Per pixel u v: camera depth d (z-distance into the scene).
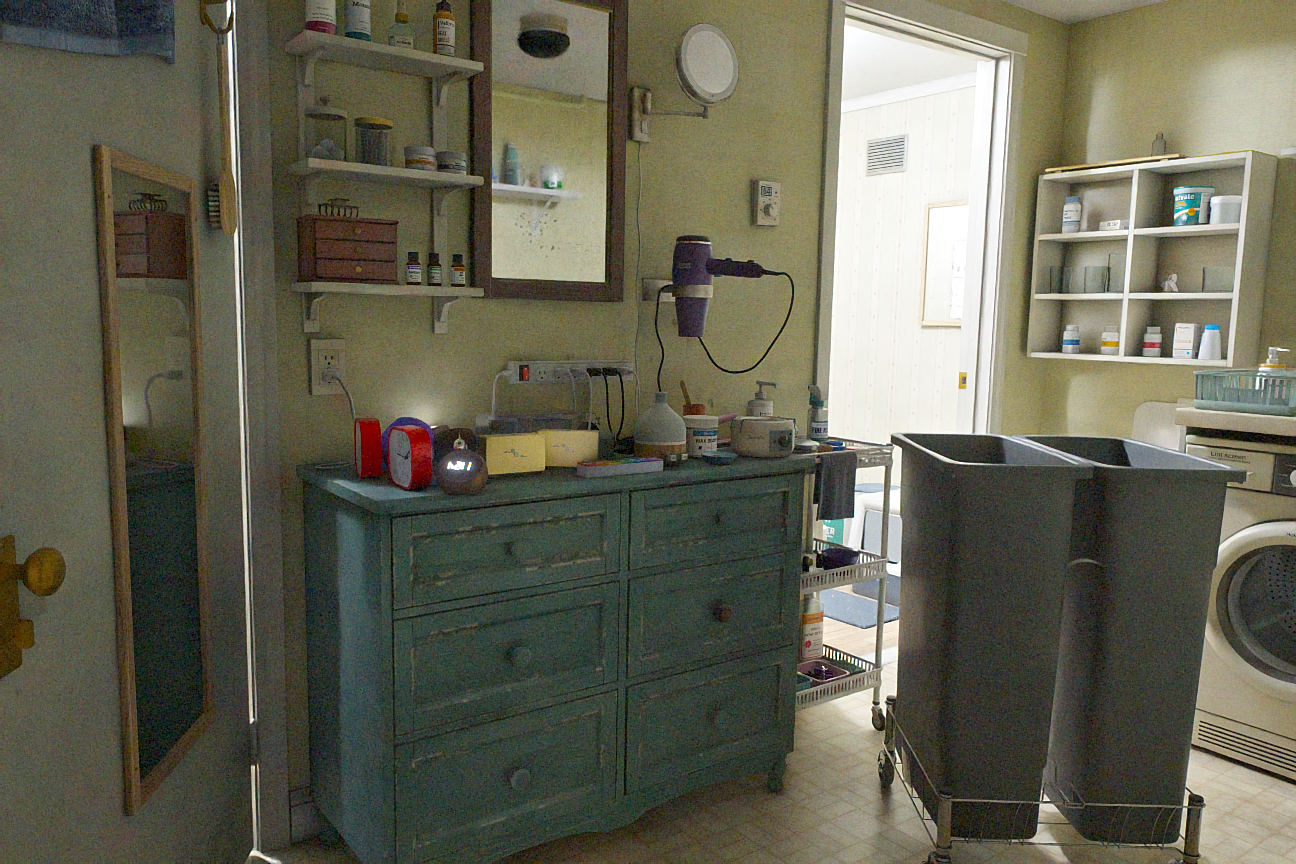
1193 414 2.553
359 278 1.916
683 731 2.124
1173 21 3.152
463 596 1.768
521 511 1.820
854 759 2.534
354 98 1.995
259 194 1.891
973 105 4.149
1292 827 2.232
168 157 1.563
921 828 2.195
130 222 1.412
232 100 1.864
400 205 2.077
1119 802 1.911
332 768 1.950
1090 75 3.384
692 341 2.590
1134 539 1.831
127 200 1.402
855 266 4.726
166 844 1.579
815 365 2.864
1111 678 1.877
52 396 1.211
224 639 1.847
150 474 1.489
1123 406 3.357
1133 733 1.888
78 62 1.269
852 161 4.703
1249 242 2.879
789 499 2.236
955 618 1.873
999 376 3.398
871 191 4.620
